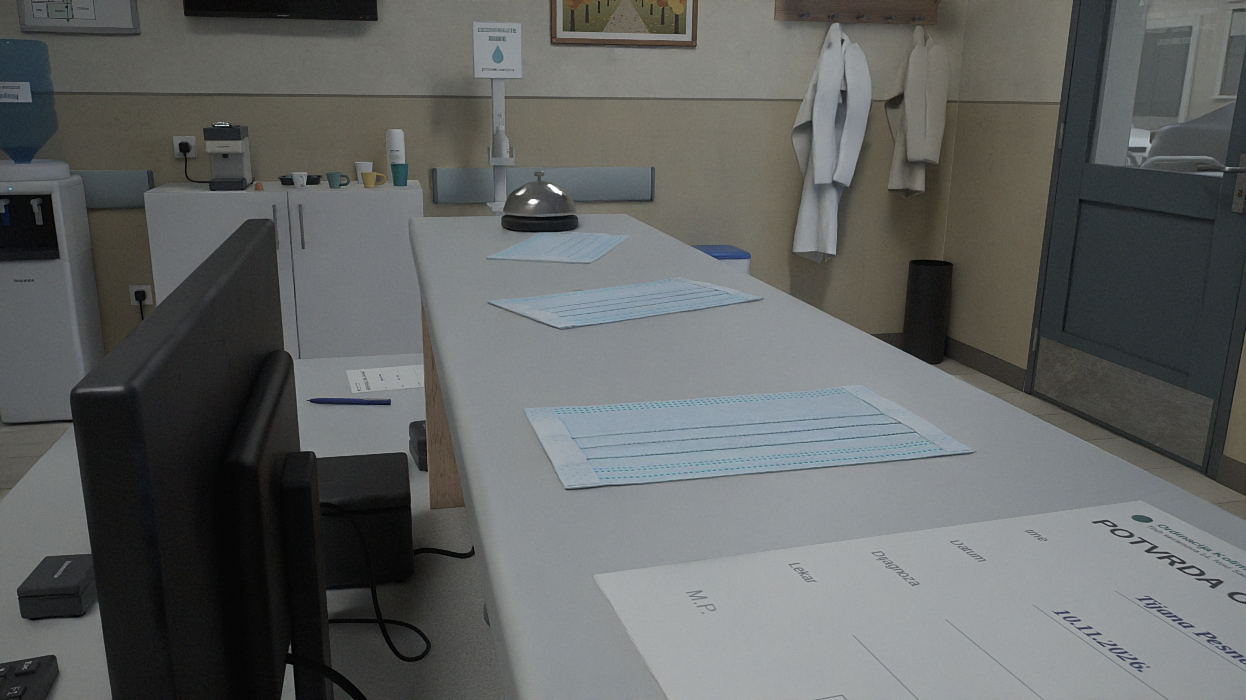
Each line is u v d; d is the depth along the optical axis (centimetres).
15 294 358.0
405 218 377.5
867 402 46.5
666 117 435.0
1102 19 369.5
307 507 60.7
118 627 37.5
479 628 94.7
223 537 51.2
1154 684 24.6
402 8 398.8
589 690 24.3
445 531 115.6
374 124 407.9
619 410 45.6
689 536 32.8
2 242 362.3
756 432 42.2
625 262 86.1
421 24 402.1
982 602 28.5
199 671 43.7
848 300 478.7
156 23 380.2
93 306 387.3
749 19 432.2
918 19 442.8
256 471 51.0
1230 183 317.3
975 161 453.6
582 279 78.0
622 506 35.1
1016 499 36.1
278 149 401.9
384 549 101.2
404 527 101.2
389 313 385.5
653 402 46.8
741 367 53.2
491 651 90.9
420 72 406.8
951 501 35.9
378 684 85.6
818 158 434.1
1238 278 316.1
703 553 31.6
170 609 38.8
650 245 96.0
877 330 486.6
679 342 58.5
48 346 365.1
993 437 42.7
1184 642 26.5
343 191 369.7
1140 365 359.5
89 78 379.8
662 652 25.7
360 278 379.5
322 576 65.8
